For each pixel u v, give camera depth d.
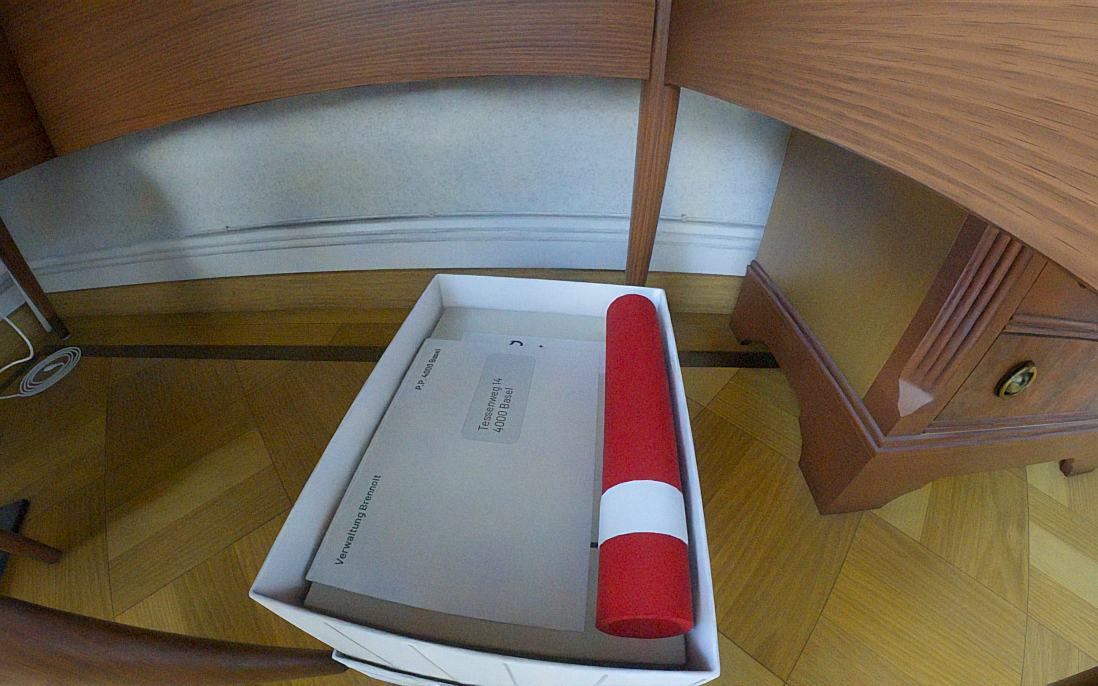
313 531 0.218
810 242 0.476
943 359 0.292
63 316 0.751
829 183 0.425
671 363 0.315
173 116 0.405
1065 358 0.272
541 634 0.189
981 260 0.241
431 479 0.259
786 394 0.585
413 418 0.299
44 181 0.540
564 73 0.407
